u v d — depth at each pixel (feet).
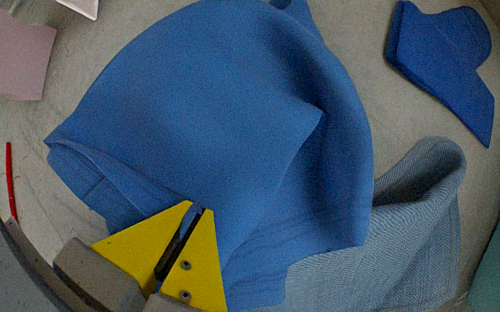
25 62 0.294
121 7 0.389
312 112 0.261
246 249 0.288
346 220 0.258
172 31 0.266
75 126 0.397
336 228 0.288
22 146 0.442
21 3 0.355
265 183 0.263
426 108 0.404
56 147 0.315
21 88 0.308
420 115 0.407
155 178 0.342
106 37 0.400
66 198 0.453
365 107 0.410
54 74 0.411
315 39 0.267
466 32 0.352
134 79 0.307
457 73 0.361
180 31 0.265
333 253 0.301
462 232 0.443
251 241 0.291
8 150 0.425
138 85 0.299
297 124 0.252
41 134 0.433
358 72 0.402
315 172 0.352
